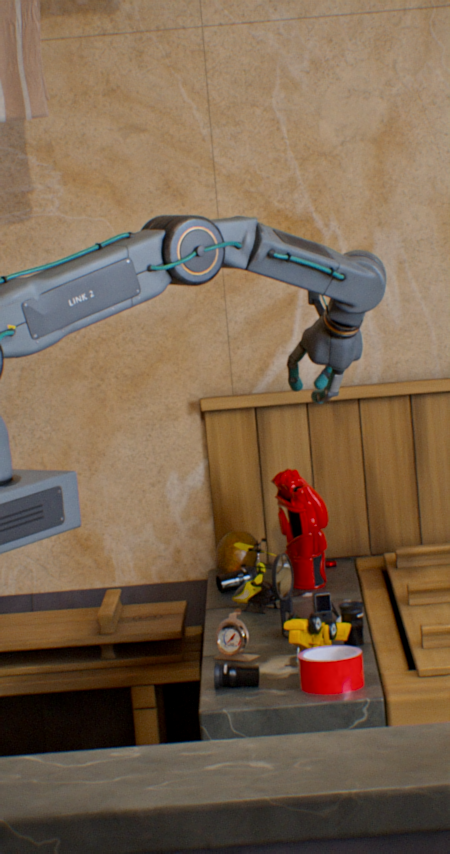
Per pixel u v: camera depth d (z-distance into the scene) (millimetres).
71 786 1795
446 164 4474
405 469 4541
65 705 4619
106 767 1836
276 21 4441
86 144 4474
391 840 1754
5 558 4581
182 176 4481
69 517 3421
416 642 3826
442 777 1741
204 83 4457
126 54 4451
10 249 4501
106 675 4259
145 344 4524
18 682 4262
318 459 4539
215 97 4460
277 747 1851
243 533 4434
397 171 4477
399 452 4537
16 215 4492
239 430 4532
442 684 3618
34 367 4531
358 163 4475
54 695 4617
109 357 4527
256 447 4537
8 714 4622
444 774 1747
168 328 4519
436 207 4485
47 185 4484
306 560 4324
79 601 4591
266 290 4508
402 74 4452
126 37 4446
